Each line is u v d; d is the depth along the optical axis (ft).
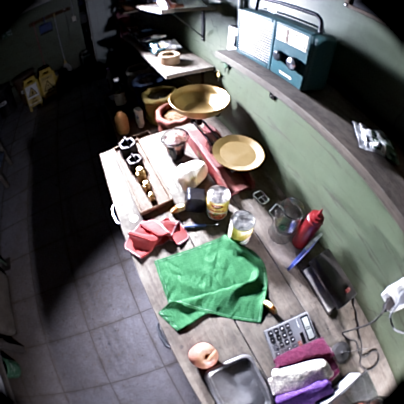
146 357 4.266
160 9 2.194
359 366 1.726
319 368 1.546
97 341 4.393
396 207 0.906
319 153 2.136
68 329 4.479
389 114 1.194
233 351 1.994
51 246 5.651
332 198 2.191
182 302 2.225
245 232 2.359
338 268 2.155
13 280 5.017
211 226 2.753
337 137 1.173
